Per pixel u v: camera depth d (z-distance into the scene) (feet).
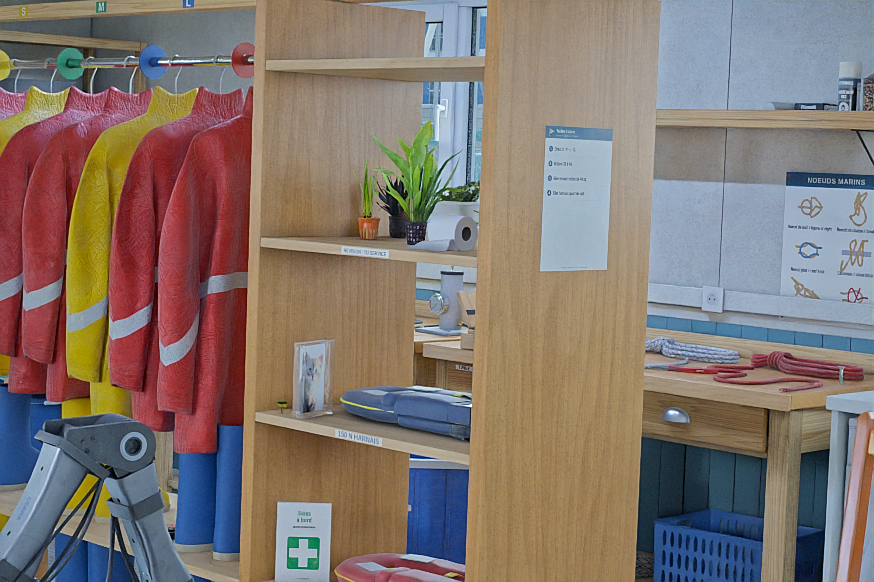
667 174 19.359
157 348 14.632
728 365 17.500
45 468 7.435
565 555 12.461
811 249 18.055
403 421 12.867
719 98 18.842
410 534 15.937
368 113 14.076
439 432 12.622
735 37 18.676
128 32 26.435
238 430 14.270
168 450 22.650
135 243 14.426
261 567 13.677
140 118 15.204
